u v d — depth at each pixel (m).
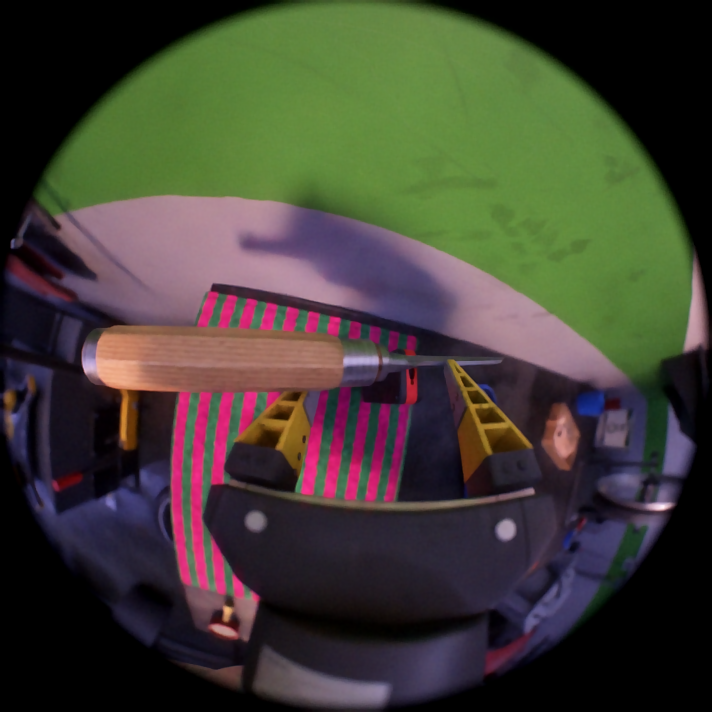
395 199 0.132
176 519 0.197
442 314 0.295
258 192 0.134
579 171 0.055
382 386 0.230
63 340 0.361
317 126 0.082
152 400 0.891
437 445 0.320
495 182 0.094
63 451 0.286
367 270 0.227
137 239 0.174
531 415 0.390
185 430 0.233
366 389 0.283
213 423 0.247
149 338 0.061
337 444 0.281
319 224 0.168
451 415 0.336
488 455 0.061
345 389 0.298
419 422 0.320
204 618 0.147
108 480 0.510
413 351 0.206
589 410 0.419
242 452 0.069
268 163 0.108
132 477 0.730
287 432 0.078
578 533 0.410
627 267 0.089
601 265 0.109
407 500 0.291
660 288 0.072
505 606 0.539
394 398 0.200
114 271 0.248
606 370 0.345
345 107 0.069
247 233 0.183
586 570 0.488
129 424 0.587
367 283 0.253
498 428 0.071
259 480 0.064
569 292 0.164
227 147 0.090
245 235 0.186
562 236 0.108
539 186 0.082
